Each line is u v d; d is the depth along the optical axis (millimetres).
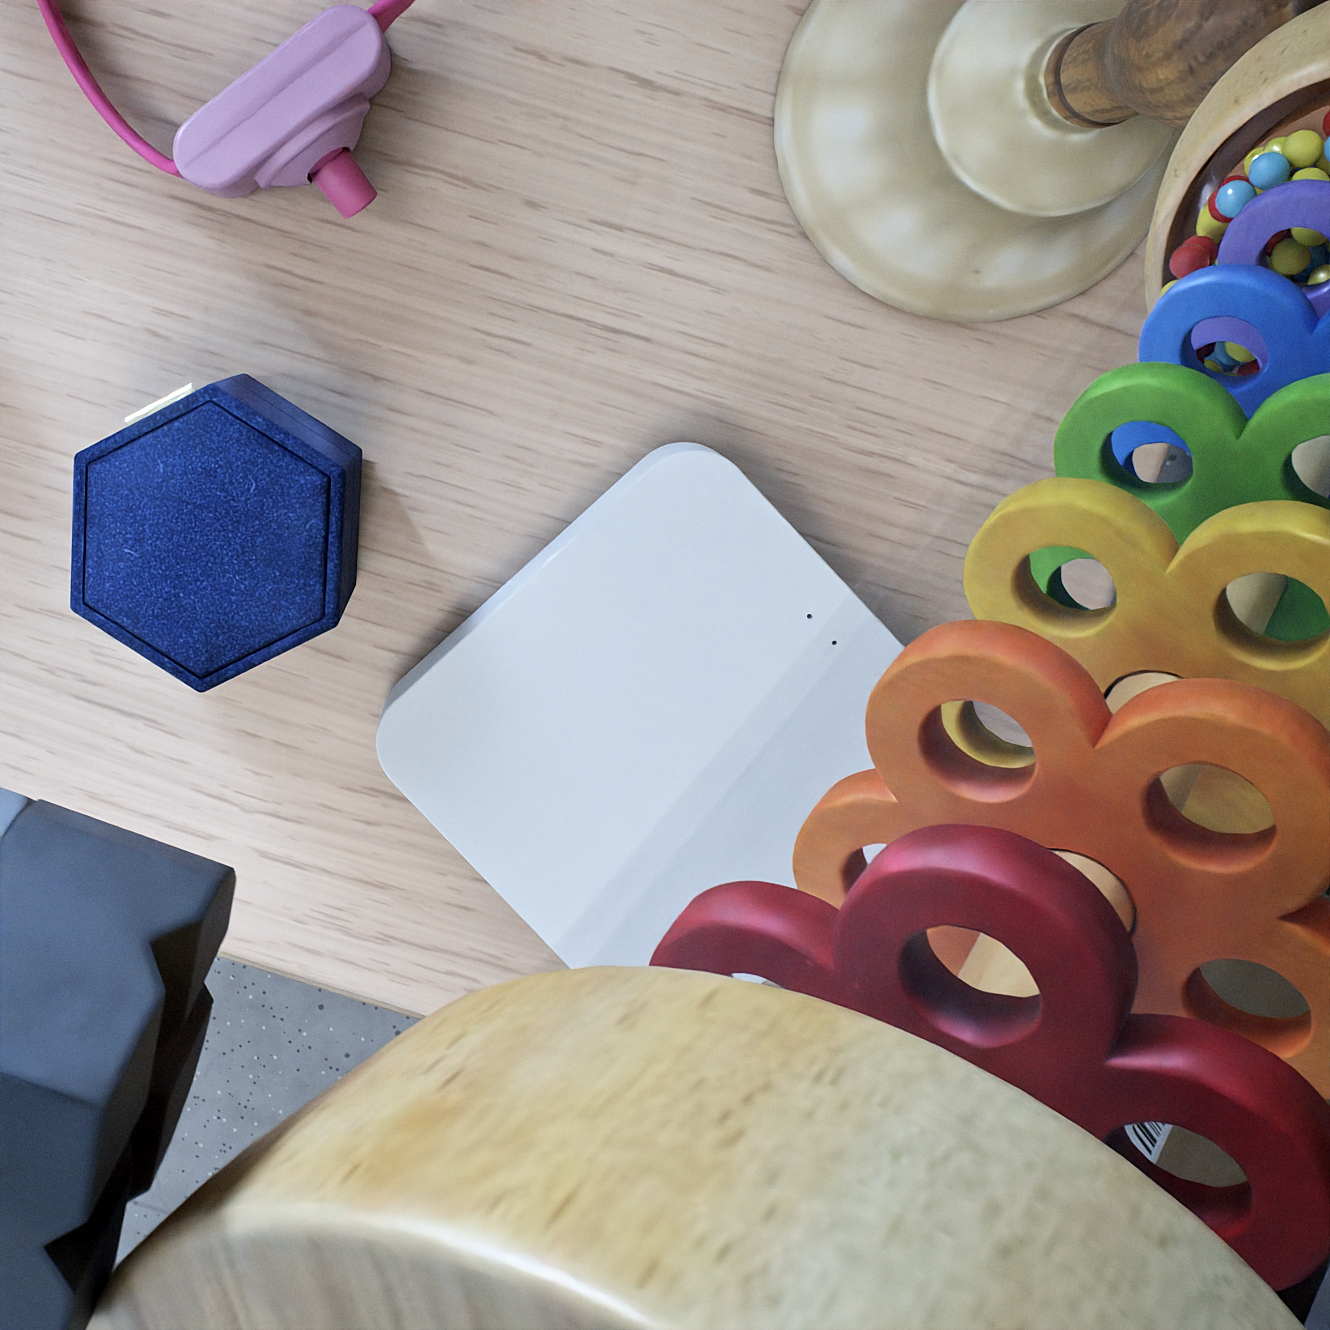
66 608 404
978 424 384
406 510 395
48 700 407
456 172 384
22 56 388
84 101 388
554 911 382
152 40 385
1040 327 380
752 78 377
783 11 375
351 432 394
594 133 381
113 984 73
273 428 346
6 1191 72
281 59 354
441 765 380
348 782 405
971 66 321
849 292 382
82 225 392
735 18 376
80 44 386
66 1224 72
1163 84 247
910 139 339
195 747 407
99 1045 70
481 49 380
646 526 369
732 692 373
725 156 380
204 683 354
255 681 403
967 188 329
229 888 82
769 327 384
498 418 391
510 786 379
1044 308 377
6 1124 70
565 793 379
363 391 392
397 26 381
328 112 358
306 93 355
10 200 392
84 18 385
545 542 394
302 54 354
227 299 392
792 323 384
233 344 393
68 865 78
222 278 391
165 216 390
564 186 383
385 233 387
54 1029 71
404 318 390
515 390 390
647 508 369
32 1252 73
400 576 398
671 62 378
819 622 370
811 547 368
